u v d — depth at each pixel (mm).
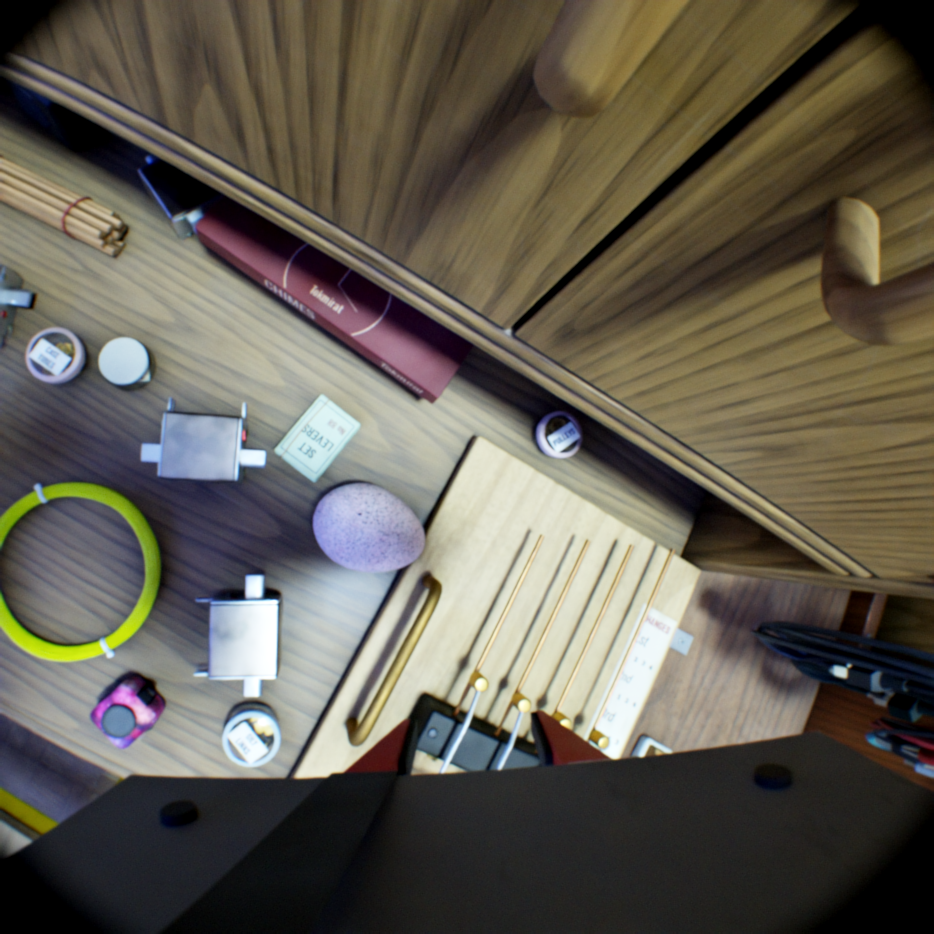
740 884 54
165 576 353
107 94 196
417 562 379
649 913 52
